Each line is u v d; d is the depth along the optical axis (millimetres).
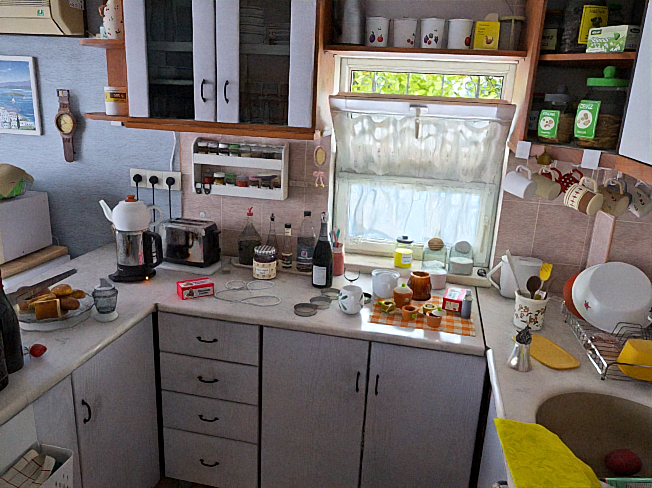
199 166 2418
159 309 1949
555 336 1829
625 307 1766
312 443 1990
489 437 1698
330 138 2274
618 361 1599
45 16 2211
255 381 1972
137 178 2467
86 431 1645
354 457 1967
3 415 1277
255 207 2433
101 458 1742
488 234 2339
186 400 2063
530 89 1746
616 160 1532
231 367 1978
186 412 2079
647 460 1443
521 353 1581
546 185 1841
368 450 1946
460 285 2275
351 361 1864
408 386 1842
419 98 1983
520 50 1993
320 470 2015
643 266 1932
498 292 2214
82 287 2057
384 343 1819
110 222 2619
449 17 2059
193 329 1969
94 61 2412
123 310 1870
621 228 1913
